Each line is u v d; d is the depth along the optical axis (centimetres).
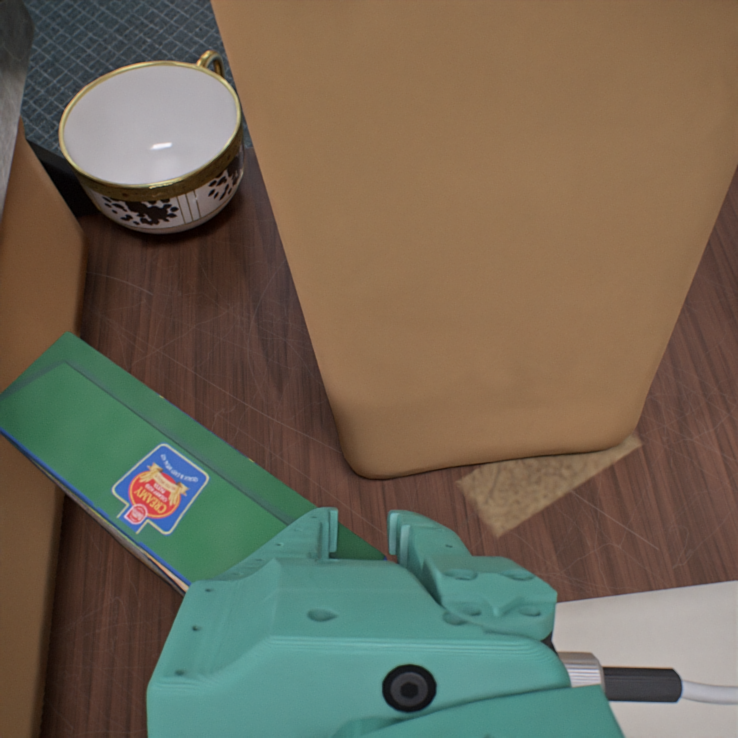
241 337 41.4
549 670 12.2
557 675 12.2
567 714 11.2
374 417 30.9
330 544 21.4
